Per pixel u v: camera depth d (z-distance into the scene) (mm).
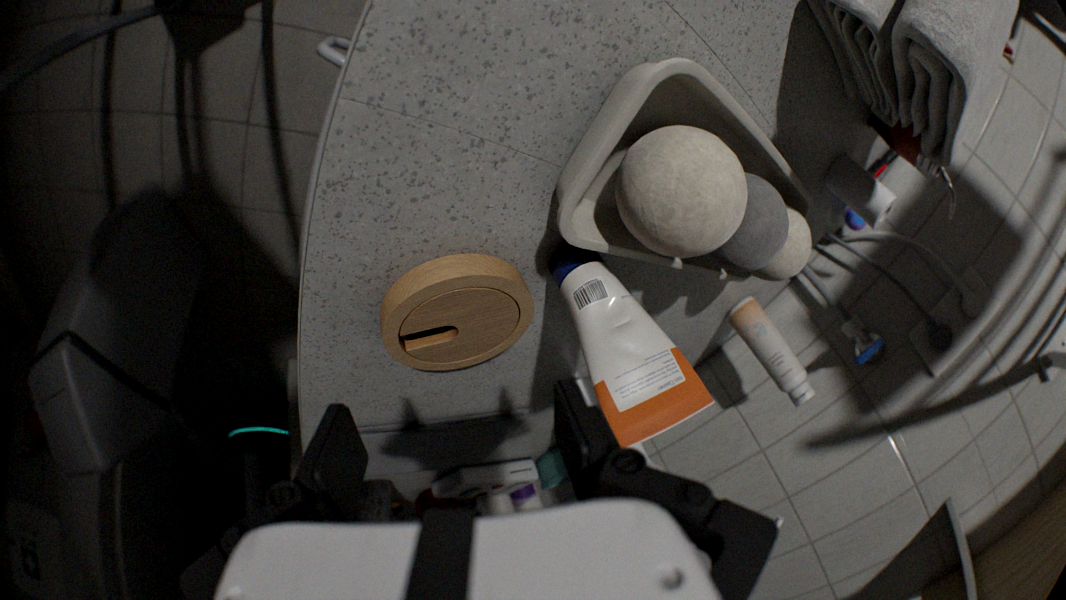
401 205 157
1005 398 148
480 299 203
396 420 332
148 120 521
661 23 125
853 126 228
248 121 710
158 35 385
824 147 237
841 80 178
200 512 2792
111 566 353
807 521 374
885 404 321
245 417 1564
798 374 354
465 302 200
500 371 323
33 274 421
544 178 176
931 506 209
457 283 186
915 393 283
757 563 56
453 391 322
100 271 410
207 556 52
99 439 300
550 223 202
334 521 86
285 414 1756
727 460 521
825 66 164
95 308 381
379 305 202
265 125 743
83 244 571
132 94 438
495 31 111
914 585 171
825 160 254
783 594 355
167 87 501
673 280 310
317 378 233
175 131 598
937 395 252
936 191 267
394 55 105
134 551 550
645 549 51
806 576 337
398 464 431
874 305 356
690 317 399
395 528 56
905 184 311
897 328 322
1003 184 159
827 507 355
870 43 117
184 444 1694
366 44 98
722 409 549
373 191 146
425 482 582
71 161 390
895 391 311
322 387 244
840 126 222
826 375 409
